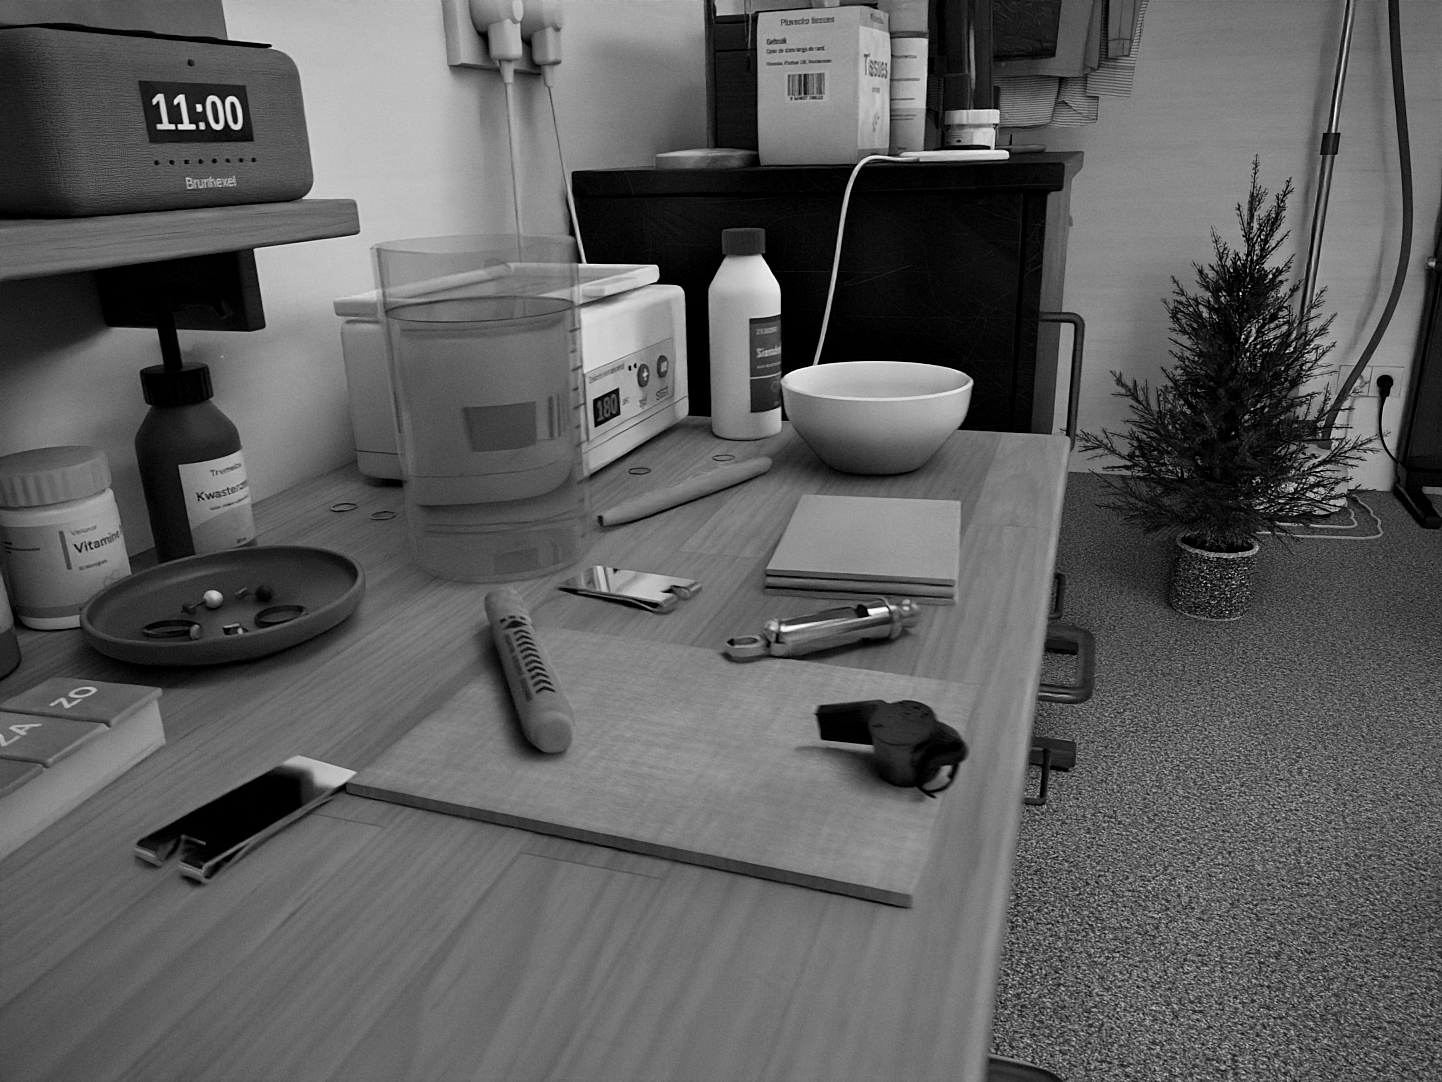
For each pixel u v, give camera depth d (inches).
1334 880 58.66
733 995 10.47
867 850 12.25
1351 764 69.31
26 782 12.76
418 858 12.61
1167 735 73.17
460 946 11.20
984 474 26.43
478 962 10.98
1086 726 74.53
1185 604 90.68
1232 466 85.81
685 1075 9.58
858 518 22.03
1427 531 108.80
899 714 13.42
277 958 11.10
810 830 12.63
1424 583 96.45
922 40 39.98
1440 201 111.43
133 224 17.44
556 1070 9.67
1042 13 82.21
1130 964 53.09
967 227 36.38
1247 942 54.34
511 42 33.34
